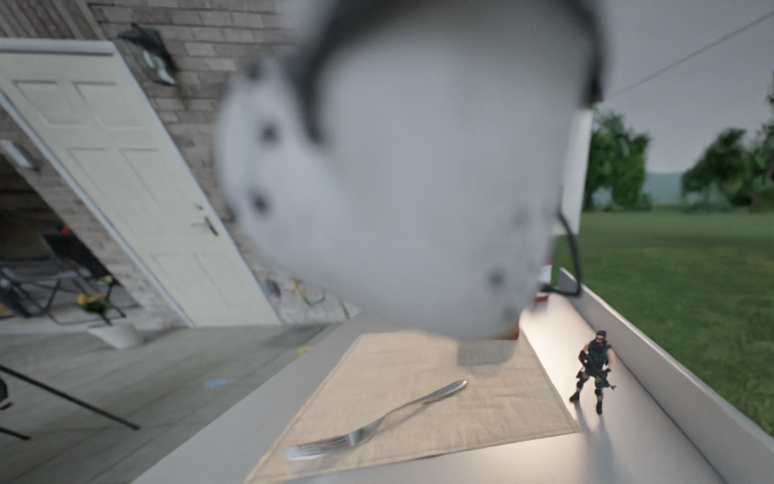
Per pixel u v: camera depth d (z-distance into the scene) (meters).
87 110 1.815
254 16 1.637
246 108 0.066
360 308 2.809
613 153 47.416
